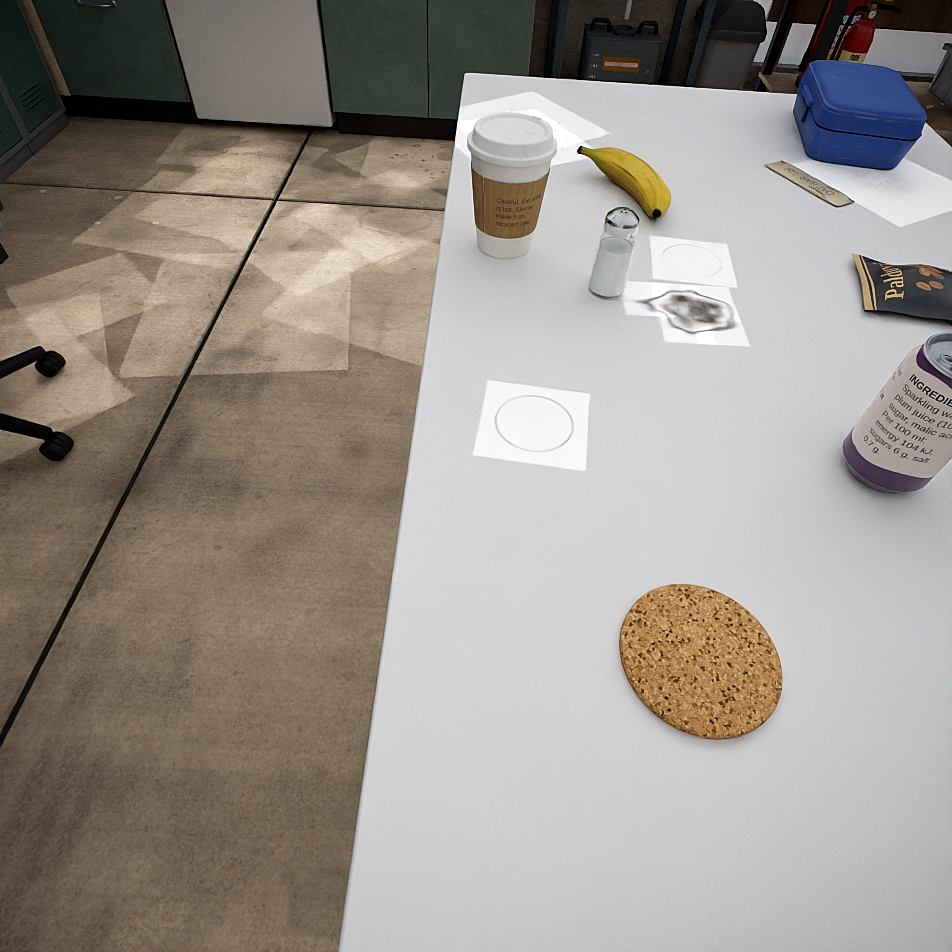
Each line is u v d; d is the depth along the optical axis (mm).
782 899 311
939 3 2620
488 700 368
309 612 1187
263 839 944
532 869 314
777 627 408
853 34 2343
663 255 699
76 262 1895
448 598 410
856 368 585
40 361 1531
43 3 2220
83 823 946
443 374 553
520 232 653
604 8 2644
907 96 853
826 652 398
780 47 2708
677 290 655
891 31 3002
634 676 376
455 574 422
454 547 436
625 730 361
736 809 336
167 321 1733
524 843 322
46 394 1528
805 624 410
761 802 339
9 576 1207
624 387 553
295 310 1792
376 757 345
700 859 321
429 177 2361
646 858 320
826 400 554
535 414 525
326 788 993
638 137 905
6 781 978
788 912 308
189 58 2341
